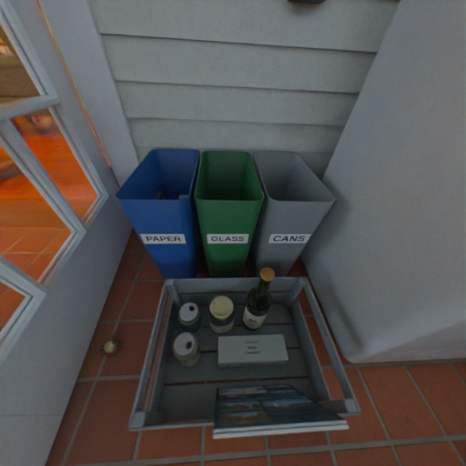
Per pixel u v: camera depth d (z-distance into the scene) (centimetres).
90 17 46.6
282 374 52.9
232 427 26.8
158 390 45.5
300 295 72.4
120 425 44.7
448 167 28.8
